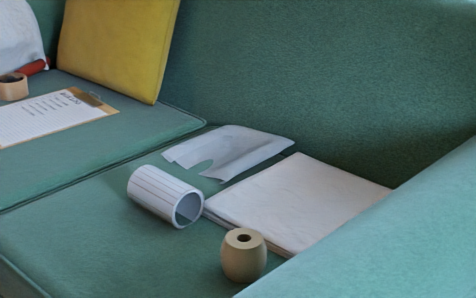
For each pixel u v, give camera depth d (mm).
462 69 1237
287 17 1498
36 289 1063
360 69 1389
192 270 1098
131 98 1747
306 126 1511
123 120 1621
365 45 1372
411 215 899
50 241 1163
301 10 1469
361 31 1373
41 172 1384
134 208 1265
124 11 1667
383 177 1395
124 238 1176
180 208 1259
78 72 1823
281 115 1556
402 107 1335
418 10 1282
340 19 1404
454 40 1239
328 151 1481
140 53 1663
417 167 1335
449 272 863
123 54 1677
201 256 1133
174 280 1074
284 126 1556
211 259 1126
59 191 1320
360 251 822
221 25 1639
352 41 1392
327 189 1313
